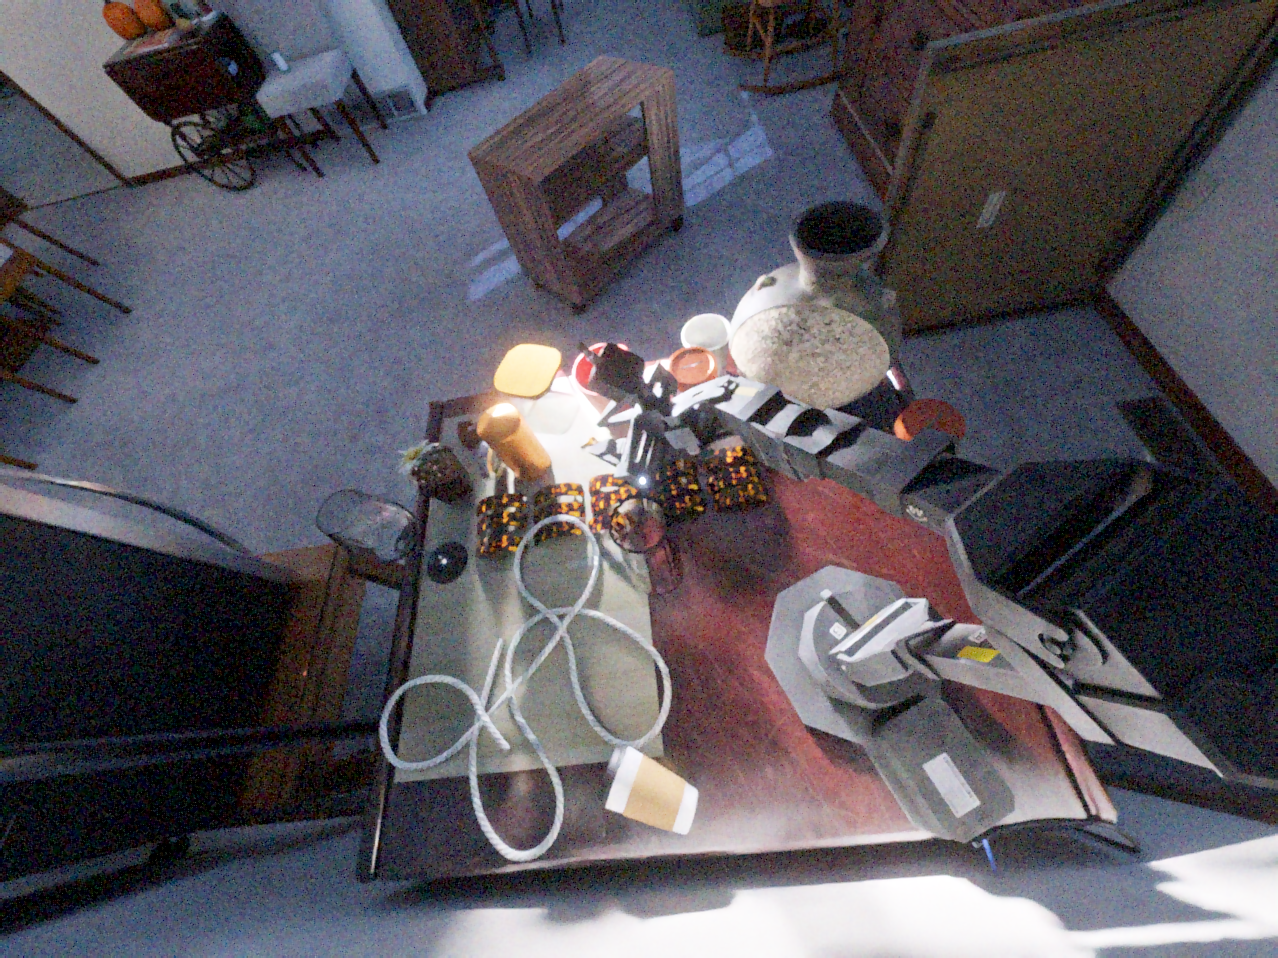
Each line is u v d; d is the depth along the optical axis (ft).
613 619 2.064
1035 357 5.115
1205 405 4.365
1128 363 4.903
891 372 2.447
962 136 3.821
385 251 8.175
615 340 6.264
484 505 2.375
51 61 9.135
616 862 1.669
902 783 1.605
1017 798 1.568
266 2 8.388
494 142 5.273
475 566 2.295
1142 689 0.517
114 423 7.154
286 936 1.636
